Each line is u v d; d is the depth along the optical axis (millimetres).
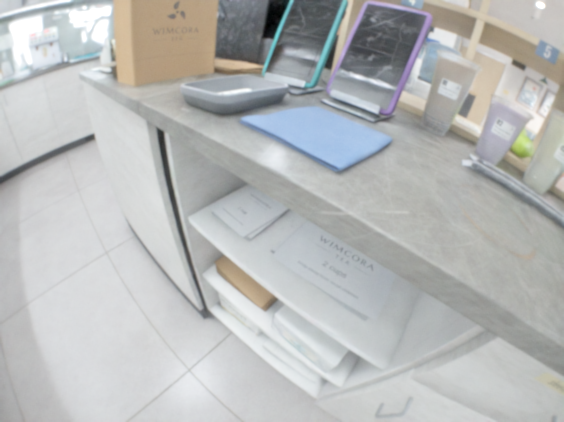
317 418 656
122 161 597
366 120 357
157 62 401
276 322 543
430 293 148
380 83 347
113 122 506
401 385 263
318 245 495
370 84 357
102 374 600
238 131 243
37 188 1266
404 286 454
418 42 298
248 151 210
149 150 390
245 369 776
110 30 1868
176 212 718
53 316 686
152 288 959
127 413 524
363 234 164
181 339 815
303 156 218
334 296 404
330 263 462
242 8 595
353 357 544
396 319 392
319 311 391
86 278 891
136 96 329
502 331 117
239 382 731
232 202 554
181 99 322
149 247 948
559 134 234
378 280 443
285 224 549
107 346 694
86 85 634
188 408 611
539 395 118
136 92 350
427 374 218
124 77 413
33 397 387
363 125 331
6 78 951
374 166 227
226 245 474
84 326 717
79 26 1521
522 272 138
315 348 478
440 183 228
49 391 444
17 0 635
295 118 282
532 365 120
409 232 156
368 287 427
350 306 391
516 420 147
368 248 167
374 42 338
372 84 355
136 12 293
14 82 923
